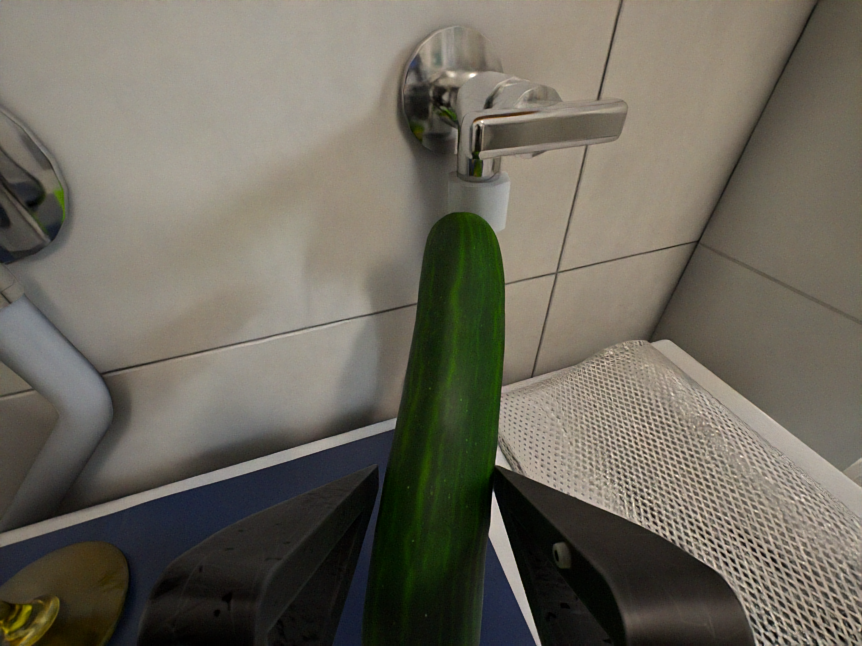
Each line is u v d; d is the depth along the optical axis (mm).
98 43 139
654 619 56
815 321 257
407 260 240
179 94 155
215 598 59
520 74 193
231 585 61
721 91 239
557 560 74
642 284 336
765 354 293
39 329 163
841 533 178
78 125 151
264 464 226
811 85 232
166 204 178
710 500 197
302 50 159
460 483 114
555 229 264
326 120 178
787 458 203
